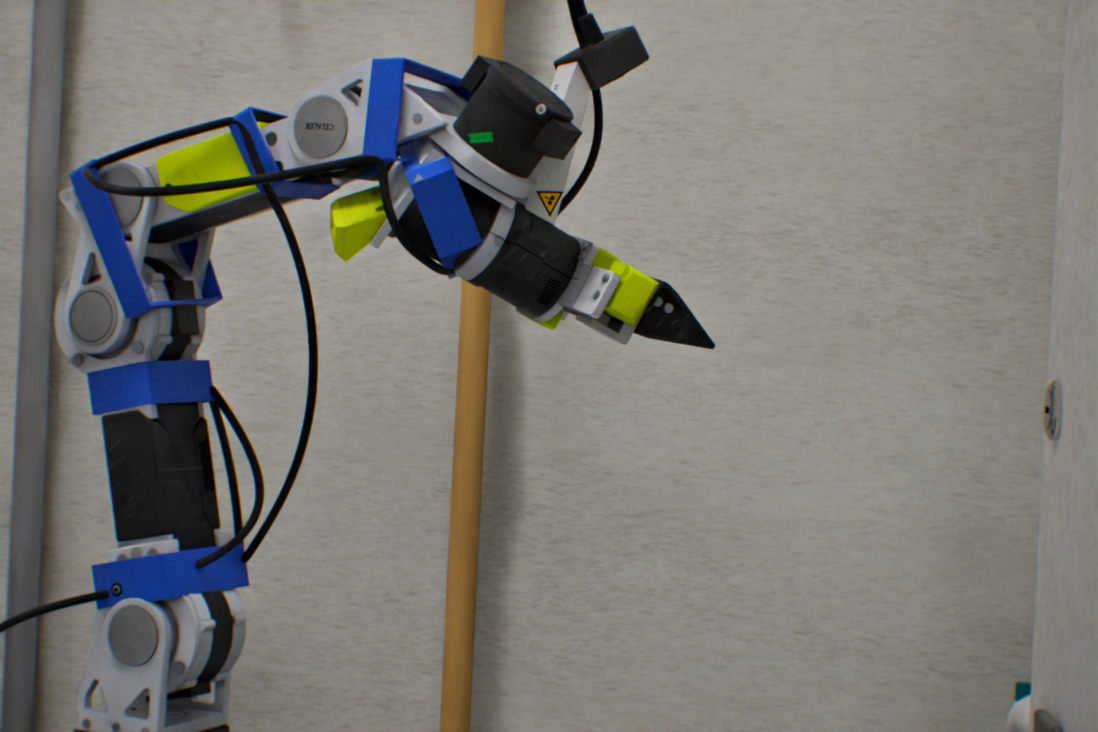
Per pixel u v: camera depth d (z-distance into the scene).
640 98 1.795
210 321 1.819
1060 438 0.915
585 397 1.802
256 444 1.819
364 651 1.817
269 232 1.815
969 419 1.784
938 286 1.784
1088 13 0.901
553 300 1.352
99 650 1.402
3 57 1.825
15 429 1.773
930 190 1.783
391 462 1.813
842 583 1.793
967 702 1.789
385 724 1.817
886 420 1.788
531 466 1.806
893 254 1.785
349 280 1.812
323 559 1.817
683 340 1.350
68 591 1.830
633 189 1.797
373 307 1.811
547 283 1.346
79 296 1.406
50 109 1.763
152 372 1.403
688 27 1.792
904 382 1.787
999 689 1.787
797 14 1.786
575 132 1.312
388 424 1.812
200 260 1.455
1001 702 1.787
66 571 1.830
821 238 1.789
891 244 1.785
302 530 1.818
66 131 1.823
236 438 1.820
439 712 1.814
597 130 1.386
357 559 1.816
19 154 1.826
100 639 1.401
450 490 1.810
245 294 1.817
